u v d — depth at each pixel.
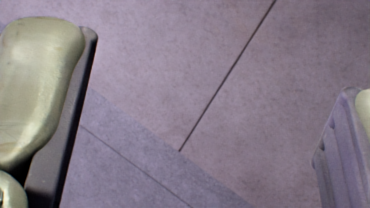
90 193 1.820
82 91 0.118
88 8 1.591
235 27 1.473
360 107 0.128
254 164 1.594
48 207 0.100
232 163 1.615
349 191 0.121
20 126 0.105
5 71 0.115
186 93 1.585
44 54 0.117
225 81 1.535
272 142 1.553
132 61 1.605
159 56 1.572
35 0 1.637
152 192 1.740
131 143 1.703
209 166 1.643
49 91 0.112
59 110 0.110
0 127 0.105
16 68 0.116
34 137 0.104
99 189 1.803
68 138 0.108
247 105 1.538
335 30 1.394
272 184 1.598
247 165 1.602
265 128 1.545
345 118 0.128
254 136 1.564
